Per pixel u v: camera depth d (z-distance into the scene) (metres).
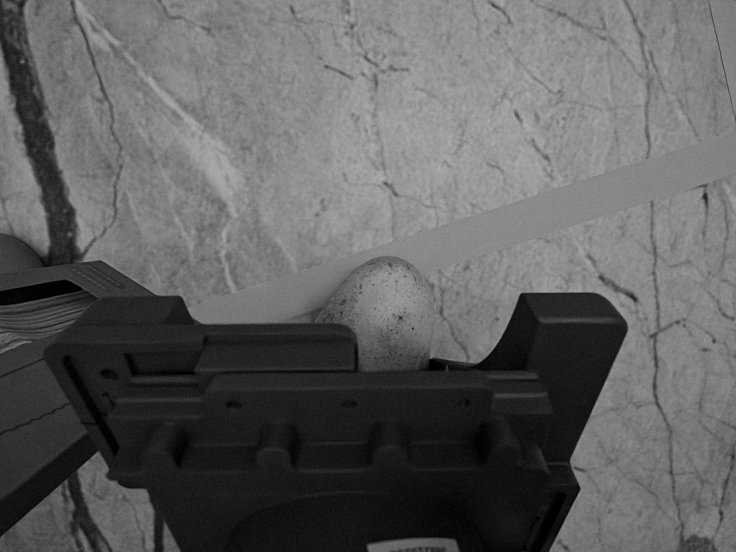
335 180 0.218
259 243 0.220
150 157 0.213
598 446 0.240
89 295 0.197
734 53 0.219
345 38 0.211
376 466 0.072
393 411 0.073
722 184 0.227
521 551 0.091
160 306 0.089
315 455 0.075
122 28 0.206
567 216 0.225
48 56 0.206
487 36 0.214
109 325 0.082
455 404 0.072
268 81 0.212
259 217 0.219
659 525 0.247
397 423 0.074
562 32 0.215
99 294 0.185
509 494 0.078
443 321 0.229
